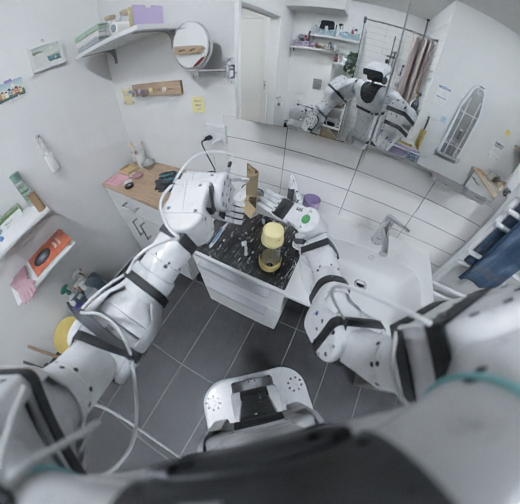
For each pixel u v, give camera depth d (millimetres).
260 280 676
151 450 785
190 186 350
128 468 670
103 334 242
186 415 970
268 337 1346
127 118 1003
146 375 1095
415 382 165
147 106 883
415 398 158
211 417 727
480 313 99
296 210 606
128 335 280
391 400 1039
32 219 596
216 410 750
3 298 585
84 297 1043
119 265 1463
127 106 929
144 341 283
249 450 76
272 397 669
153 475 50
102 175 1063
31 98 463
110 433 792
